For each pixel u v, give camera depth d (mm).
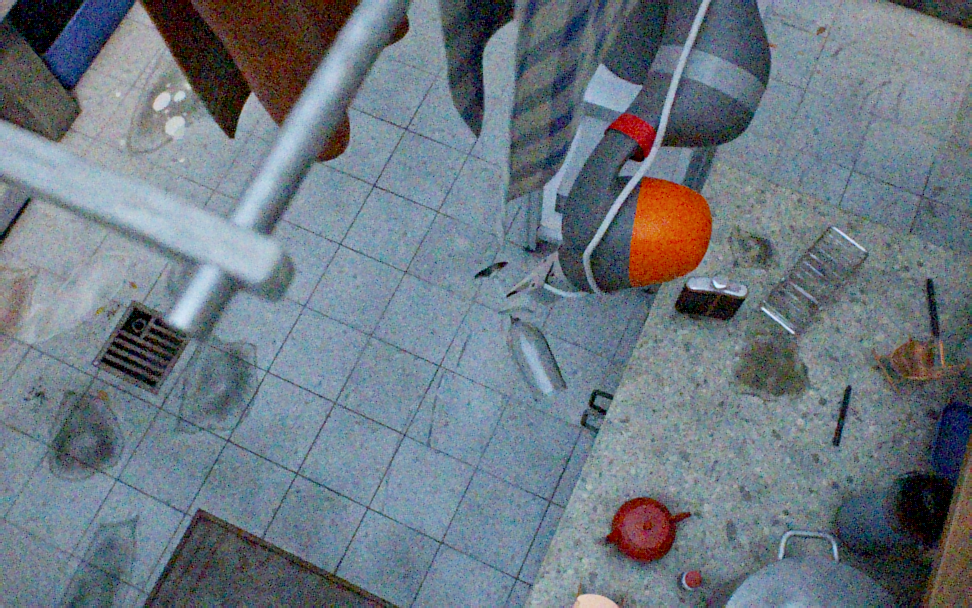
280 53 656
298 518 2255
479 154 2617
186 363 2402
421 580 2199
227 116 747
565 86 583
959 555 997
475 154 2617
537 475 2286
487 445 2315
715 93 1042
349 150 2626
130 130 2658
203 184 2592
